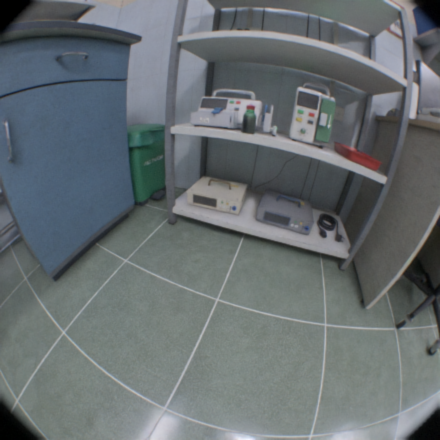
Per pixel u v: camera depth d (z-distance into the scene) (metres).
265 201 0.804
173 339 0.428
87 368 0.272
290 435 0.175
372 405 0.170
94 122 0.469
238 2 0.421
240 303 0.560
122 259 0.654
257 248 0.799
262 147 0.938
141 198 0.971
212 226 0.906
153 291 0.559
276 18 0.491
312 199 0.988
